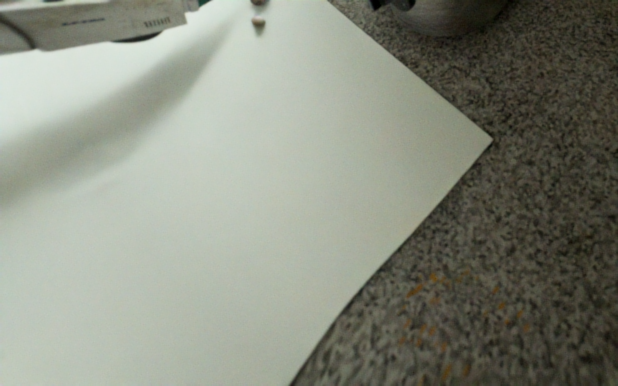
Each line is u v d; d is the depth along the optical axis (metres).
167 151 0.413
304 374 0.294
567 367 0.276
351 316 0.305
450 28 0.463
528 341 0.285
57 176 0.417
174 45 0.515
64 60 0.515
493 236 0.341
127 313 0.337
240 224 0.356
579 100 0.419
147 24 0.446
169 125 0.434
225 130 0.423
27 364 0.338
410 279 0.320
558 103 0.418
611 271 0.312
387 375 0.285
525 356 0.280
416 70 0.461
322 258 0.332
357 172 0.385
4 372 0.340
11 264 0.378
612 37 0.466
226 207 0.367
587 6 0.500
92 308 0.345
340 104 0.437
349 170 0.387
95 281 0.355
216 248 0.347
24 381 0.334
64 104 0.471
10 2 0.405
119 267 0.356
